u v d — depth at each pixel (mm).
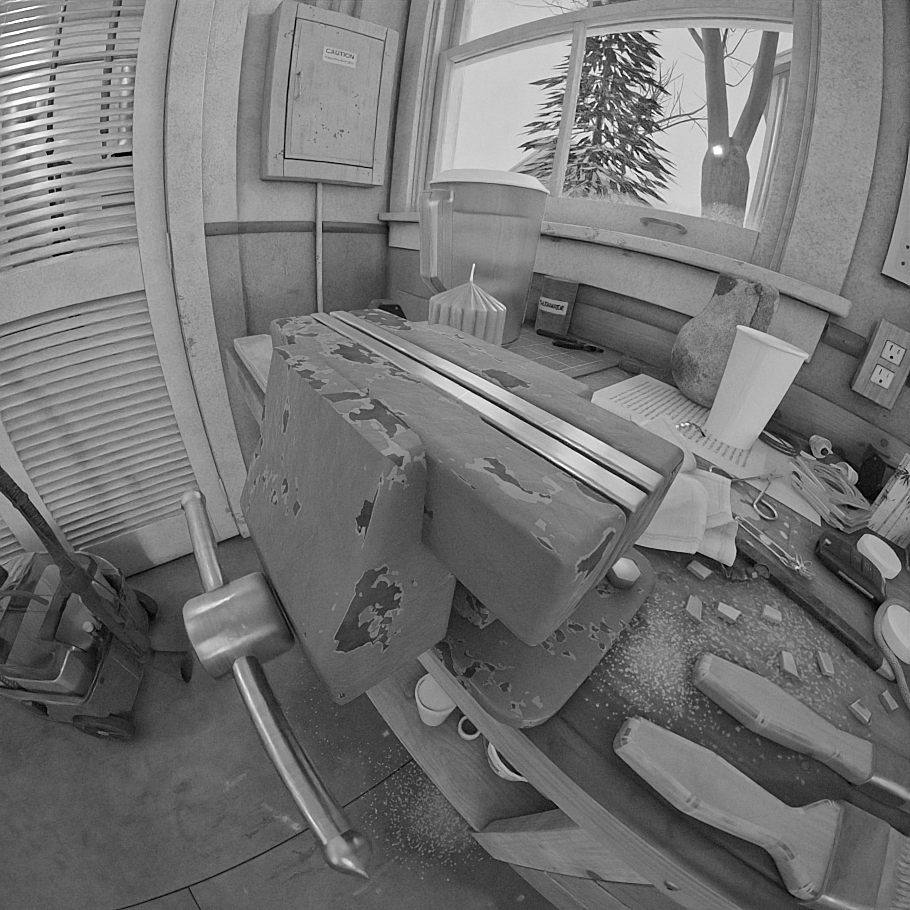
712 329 399
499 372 101
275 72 588
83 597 501
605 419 83
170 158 562
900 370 292
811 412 422
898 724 88
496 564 58
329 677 83
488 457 63
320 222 952
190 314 783
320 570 78
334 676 83
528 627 56
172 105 493
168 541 1024
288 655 892
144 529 945
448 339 124
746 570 198
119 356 723
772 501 277
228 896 339
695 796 83
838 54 184
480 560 62
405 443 65
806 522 253
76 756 454
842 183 282
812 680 129
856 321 346
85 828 319
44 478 665
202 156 619
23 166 339
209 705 714
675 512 222
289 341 113
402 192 985
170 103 487
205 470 1026
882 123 199
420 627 101
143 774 503
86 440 736
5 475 356
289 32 538
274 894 376
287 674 844
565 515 52
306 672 861
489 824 493
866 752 76
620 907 196
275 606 98
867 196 269
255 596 97
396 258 1137
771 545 225
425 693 611
